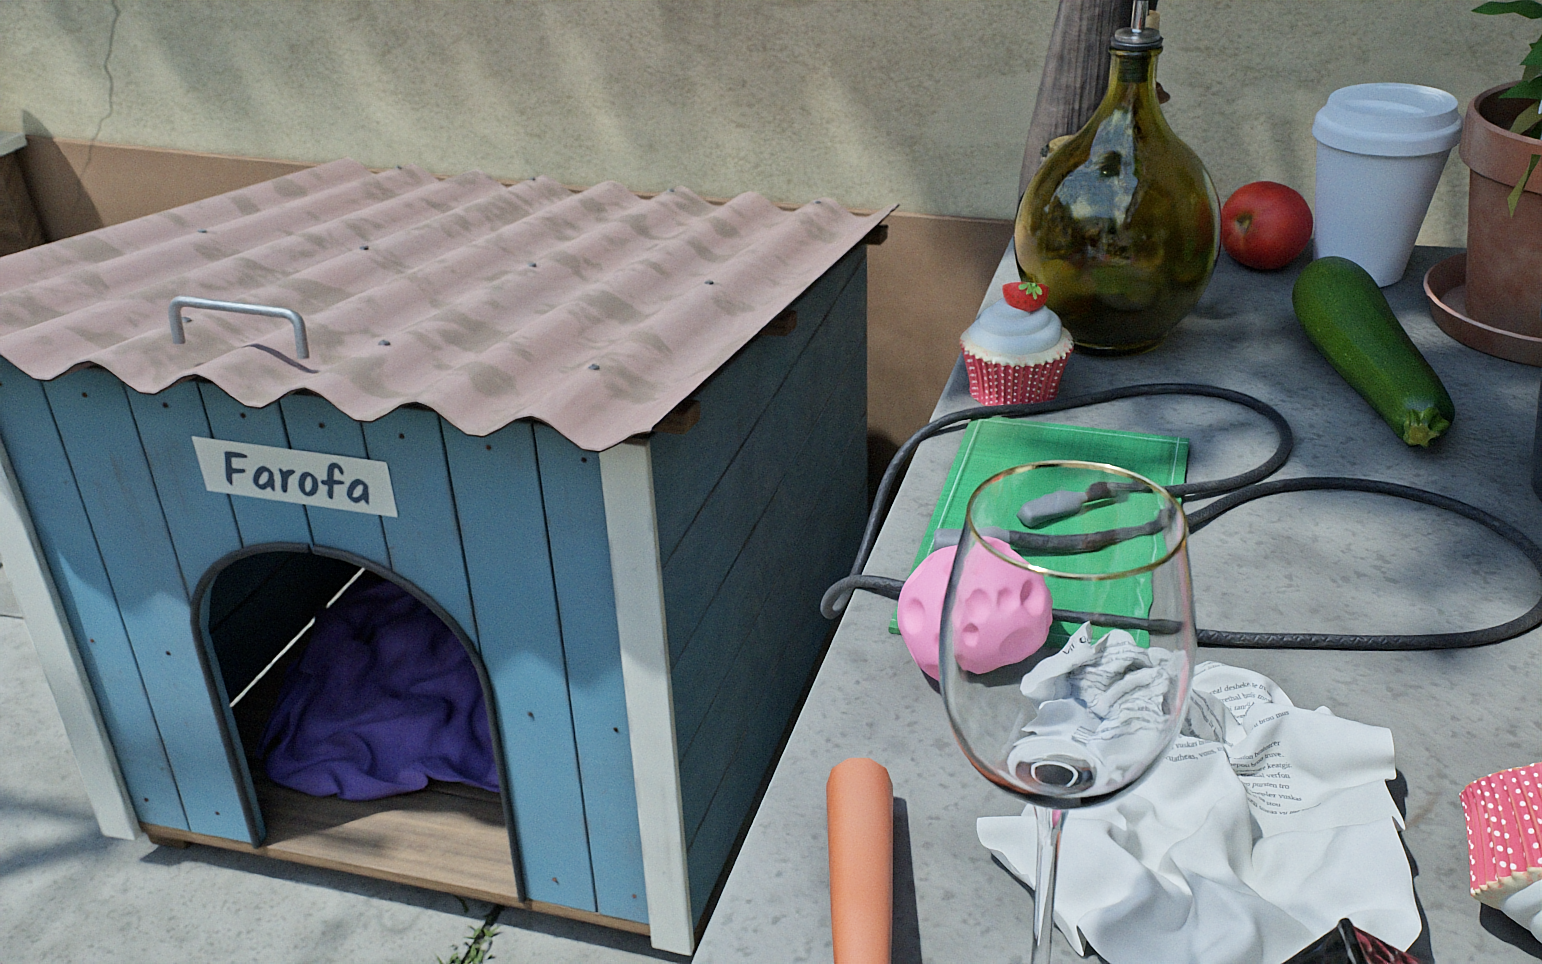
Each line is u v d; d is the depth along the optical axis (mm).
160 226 1732
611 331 1432
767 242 1687
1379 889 547
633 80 2047
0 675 2100
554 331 1372
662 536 1304
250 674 1939
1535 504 805
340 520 1398
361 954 1645
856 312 1915
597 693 1416
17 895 1748
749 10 1947
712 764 1544
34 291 1450
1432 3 1715
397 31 2117
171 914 1709
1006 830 582
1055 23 1287
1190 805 600
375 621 1976
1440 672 687
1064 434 878
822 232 1804
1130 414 905
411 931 1669
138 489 1453
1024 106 1905
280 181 1952
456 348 1362
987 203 1985
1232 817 579
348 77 2179
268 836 1707
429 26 2098
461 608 1411
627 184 2132
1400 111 998
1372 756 604
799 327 1655
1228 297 1044
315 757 1783
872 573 768
